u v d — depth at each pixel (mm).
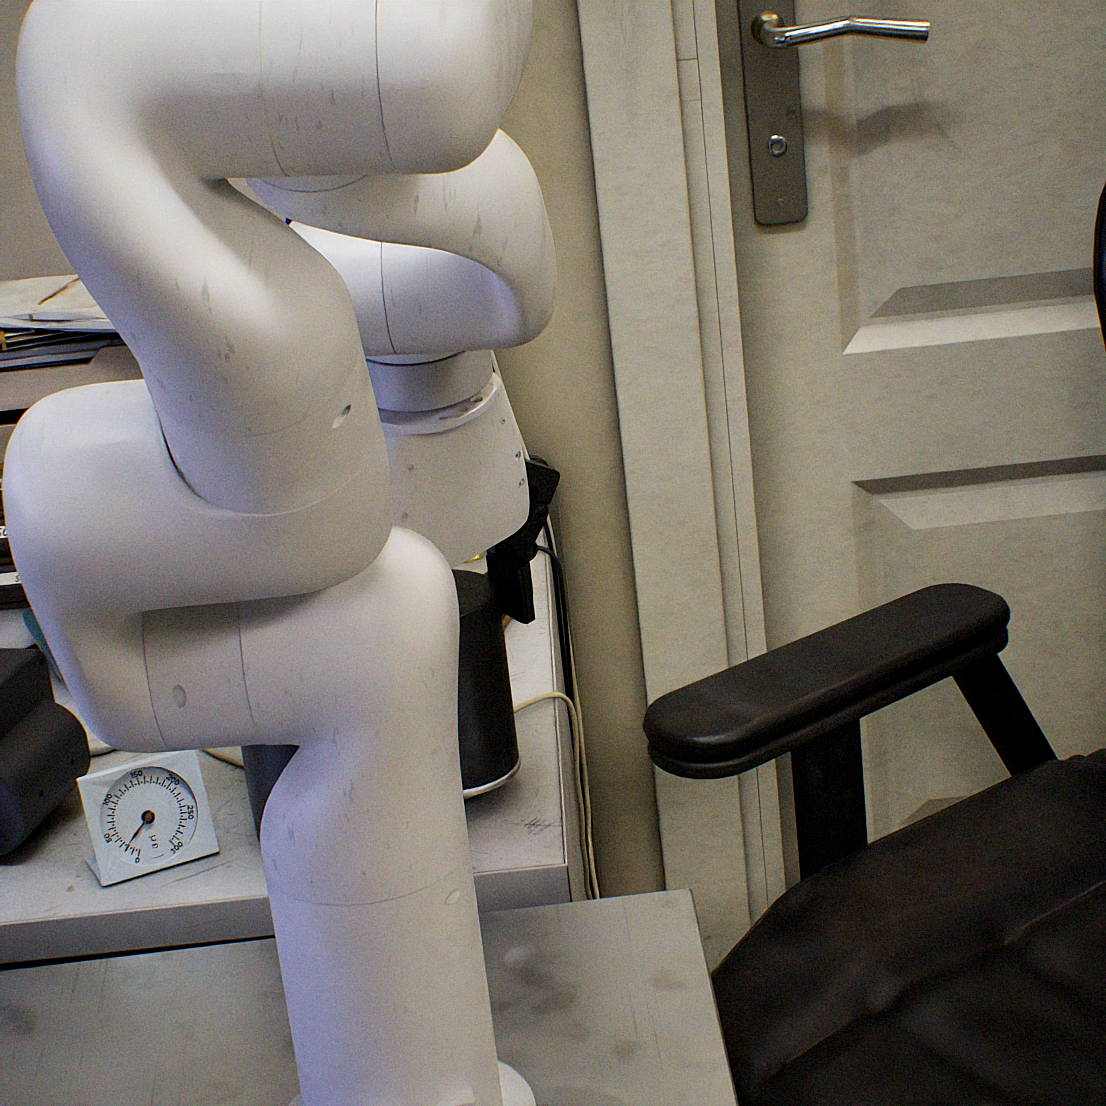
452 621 1162
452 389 1404
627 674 2143
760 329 2095
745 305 2088
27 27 950
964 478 2155
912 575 2182
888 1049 1726
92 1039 1393
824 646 1889
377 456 1064
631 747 2167
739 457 2072
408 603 1140
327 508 1049
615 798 2185
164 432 1037
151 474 1049
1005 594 2190
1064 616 2199
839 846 1917
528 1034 1354
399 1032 1206
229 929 1497
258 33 931
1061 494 2164
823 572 2175
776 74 2013
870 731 2233
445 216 1196
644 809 2189
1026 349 2108
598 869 2183
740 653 2134
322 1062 1223
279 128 943
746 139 2038
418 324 1294
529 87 1962
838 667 1855
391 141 944
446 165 959
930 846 1888
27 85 944
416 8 926
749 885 2214
